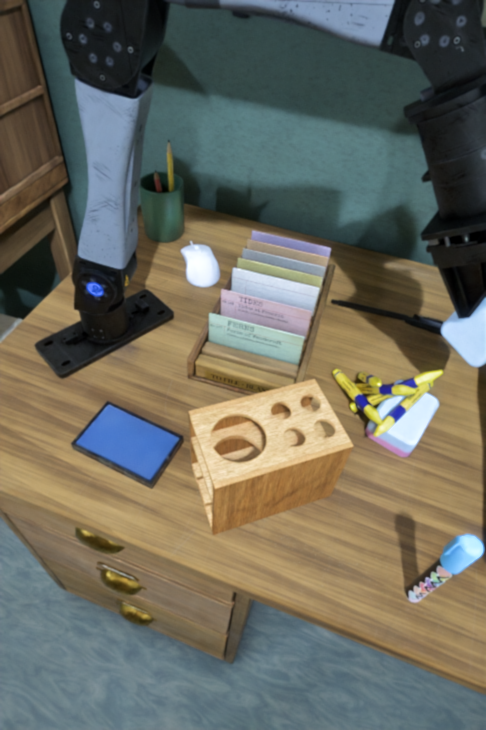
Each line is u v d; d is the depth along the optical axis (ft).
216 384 2.003
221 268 2.572
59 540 2.339
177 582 2.118
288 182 2.768
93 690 3.191
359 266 2.661
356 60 2.214
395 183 2.557
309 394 1.571
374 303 2.454
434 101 1.230
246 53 2.357
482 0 1.026
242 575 1.513
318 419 1.503
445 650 1.406
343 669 3.361
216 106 2.598
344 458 1.492
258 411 1.509
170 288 2.434
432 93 1.179
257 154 2.712
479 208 1.311
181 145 2.839
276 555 1.562
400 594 1.504
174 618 2.735
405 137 2.377
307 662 3.376
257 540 1.591
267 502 1.542
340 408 1.984
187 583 2.070
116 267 1.753
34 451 1.763
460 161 1.259
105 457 1.721
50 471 1.713
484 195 1.291
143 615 2.938
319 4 1.071
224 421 1.581
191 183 3.003
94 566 2.486
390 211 2.678
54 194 3.163
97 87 1.287
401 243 2.794
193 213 2.924
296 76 2.352
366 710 3.210
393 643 1.410
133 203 1.642
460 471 1.817
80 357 2.040
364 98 2.316
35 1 2.535
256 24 2.252
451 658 1.393
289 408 1.669
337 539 1.610
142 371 2.053
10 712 3.086
